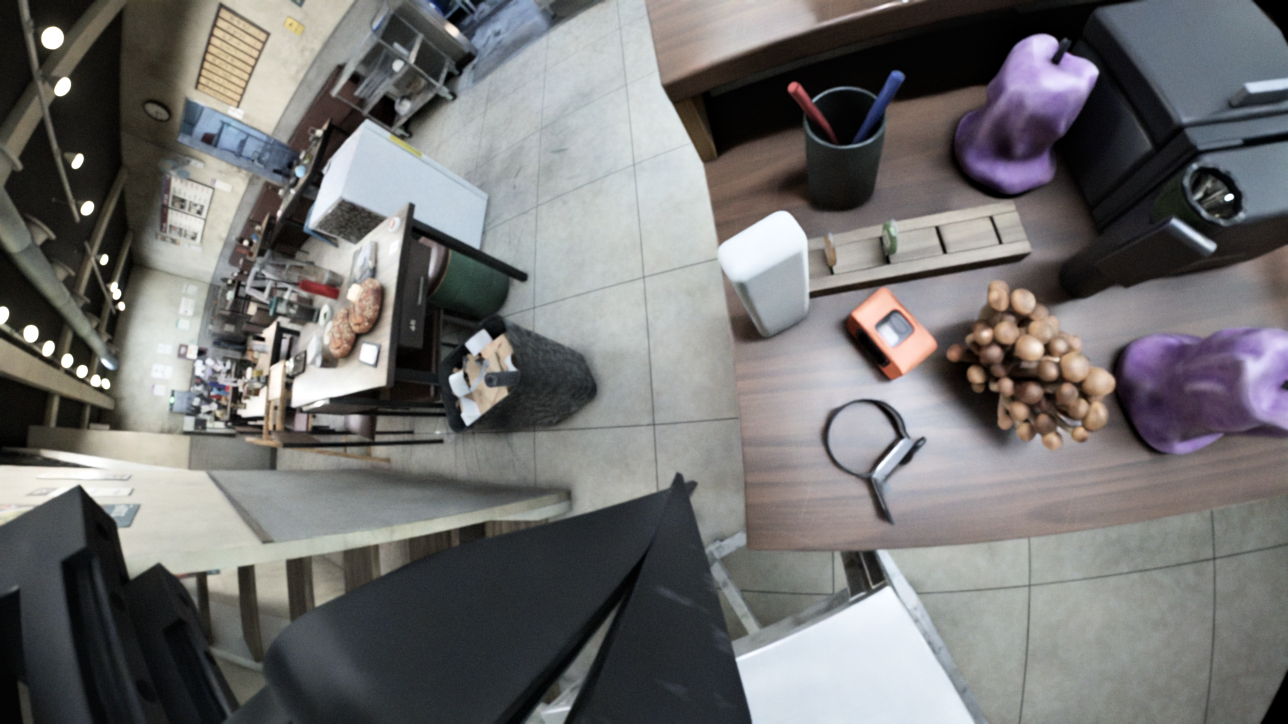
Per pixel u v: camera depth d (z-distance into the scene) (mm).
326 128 2701
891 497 252
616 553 51
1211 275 125
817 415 295
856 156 232
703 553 57
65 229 1793
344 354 1226
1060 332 163
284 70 2419
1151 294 155
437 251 1520
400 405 1205
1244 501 94
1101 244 150
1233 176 65
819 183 288
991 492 211
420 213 1708
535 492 1417
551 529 51
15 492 432
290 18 1985
